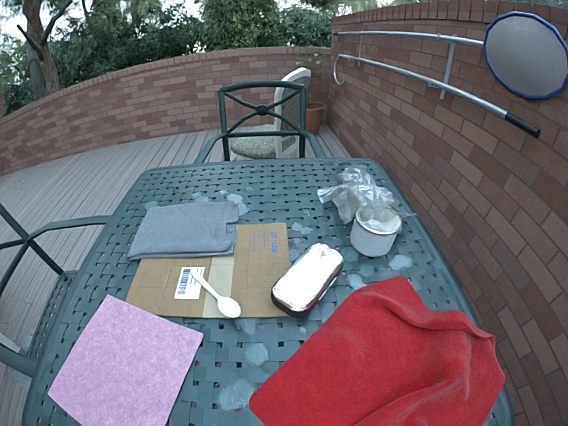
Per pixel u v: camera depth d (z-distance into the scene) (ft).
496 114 2.241
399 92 4.494
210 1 9.949
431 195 3.989
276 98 4.051
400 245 1.679
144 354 1.058
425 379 0.890
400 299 1.322
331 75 8.763
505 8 1.454
